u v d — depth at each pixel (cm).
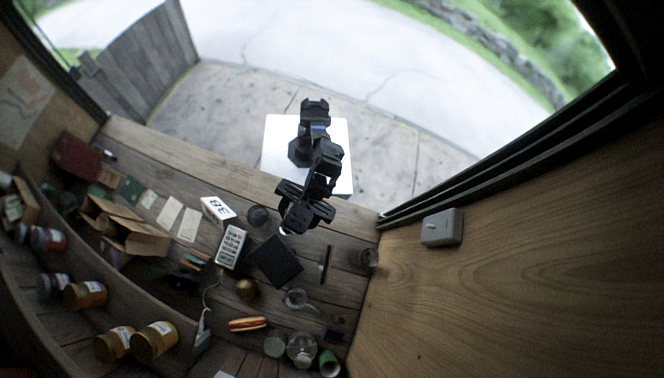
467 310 26.4
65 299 16.3
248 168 80.8
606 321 6.1
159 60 143.4
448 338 27.0
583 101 13.0
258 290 65.6
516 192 25.3
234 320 57.9
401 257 57.7
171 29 136.6
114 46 87.1
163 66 152.6
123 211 55.6
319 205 47.6
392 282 56.6
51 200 44.8
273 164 98.3
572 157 15.8
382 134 209.2
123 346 20.5
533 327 14.2
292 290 66.5
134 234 43.8
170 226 65.6
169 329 27.5
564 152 16.1
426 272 42.8
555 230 16.6
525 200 23.1
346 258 76.0
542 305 14.5
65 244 25.8
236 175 78.8
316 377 52.2
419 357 30.7
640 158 6.2
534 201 21.3
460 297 29.4
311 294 68.7
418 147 214.1
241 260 64.7
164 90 169.8
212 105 183.7
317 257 74.1
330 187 38.9
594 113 11.5
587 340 7.0
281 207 44.9
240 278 65.7
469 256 31.6
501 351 16.5
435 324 31.9
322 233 77.7
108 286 27.9
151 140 75.3
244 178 79.1
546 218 18.5
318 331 64.1
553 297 13.5
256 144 177.9
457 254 35.1
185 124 170.6
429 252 44.9
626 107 6.8
